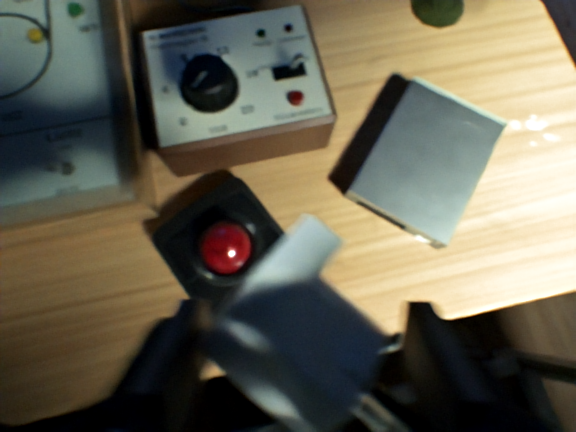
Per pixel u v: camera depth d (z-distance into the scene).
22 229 0.312
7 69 0.352
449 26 0.422
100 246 0.349
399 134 0.357
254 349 0.084
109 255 0.346
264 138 0.319
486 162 0.349
